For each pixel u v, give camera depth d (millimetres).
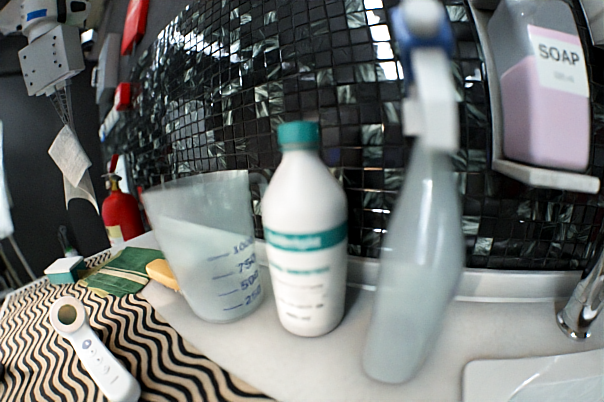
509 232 155
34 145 1017
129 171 654
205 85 324
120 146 679
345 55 203
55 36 97
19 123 774
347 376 134
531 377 52
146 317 197
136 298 230
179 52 342
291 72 242
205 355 158
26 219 984
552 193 113
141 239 453
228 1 248
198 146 374
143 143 518
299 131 151
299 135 152
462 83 149
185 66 340
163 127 430
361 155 233
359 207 251
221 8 261
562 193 104
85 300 196
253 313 225
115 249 389
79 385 72
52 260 1273
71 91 1204
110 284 239
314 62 225
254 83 274
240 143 315
